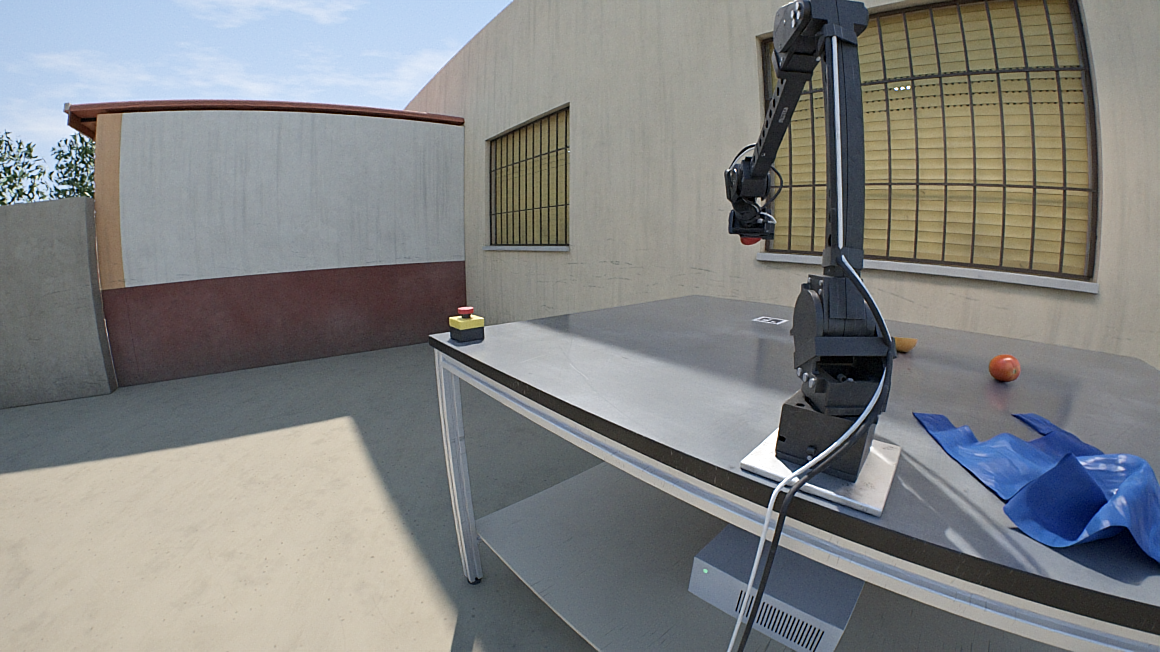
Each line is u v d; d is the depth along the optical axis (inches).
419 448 81.95
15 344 62.00
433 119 162.45
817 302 15.19
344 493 62.90
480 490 68.06
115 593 27.92
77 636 19.55
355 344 154.00
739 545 35.34
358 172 144.99
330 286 144.64
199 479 57.99
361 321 154.62
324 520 54.76
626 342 38.47
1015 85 37.06
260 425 84.40
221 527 47.31
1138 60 19.49
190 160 102.82
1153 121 20.08
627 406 23.27
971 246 45.86
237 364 123.56
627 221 100.63
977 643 20.62
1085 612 5.22
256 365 128.46
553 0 112.70
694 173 83.27
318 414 94.60
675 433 19.69
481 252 167.27
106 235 86.40
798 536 14.16
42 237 66.64
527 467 76.59
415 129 156.85
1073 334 33.25
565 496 52.97
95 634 21.22
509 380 28.91
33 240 64.43
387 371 133.02
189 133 100.60
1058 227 36.09
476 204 167.07
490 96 149.99
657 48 85.28
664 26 82.51
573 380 27.83
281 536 48.96
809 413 14.87
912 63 49.08
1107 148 26.29
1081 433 13.20
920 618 25.71
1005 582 7.53
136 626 25.23
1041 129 35.54
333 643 33.20
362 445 81.01
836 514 12.40
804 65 17.89
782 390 24.94
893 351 13.64
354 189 145.16
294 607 36.81
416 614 39.77
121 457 57.35
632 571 38.63
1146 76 19.23
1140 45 18.57
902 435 17.22
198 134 102.85
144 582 31.78
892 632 25.27
